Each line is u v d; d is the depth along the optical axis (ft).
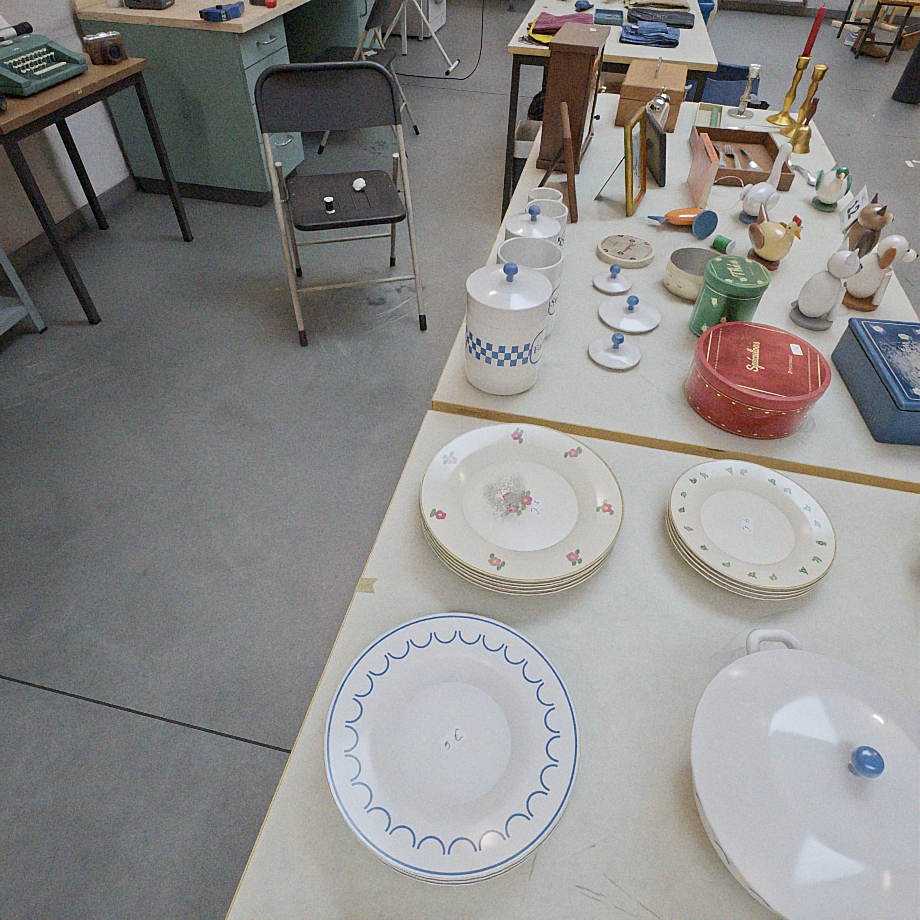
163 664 4.485
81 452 5.927
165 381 6.696
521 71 15.477
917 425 2.730
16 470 5.742
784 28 20.017
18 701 4.264
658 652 2.081
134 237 8.917
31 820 3.764
